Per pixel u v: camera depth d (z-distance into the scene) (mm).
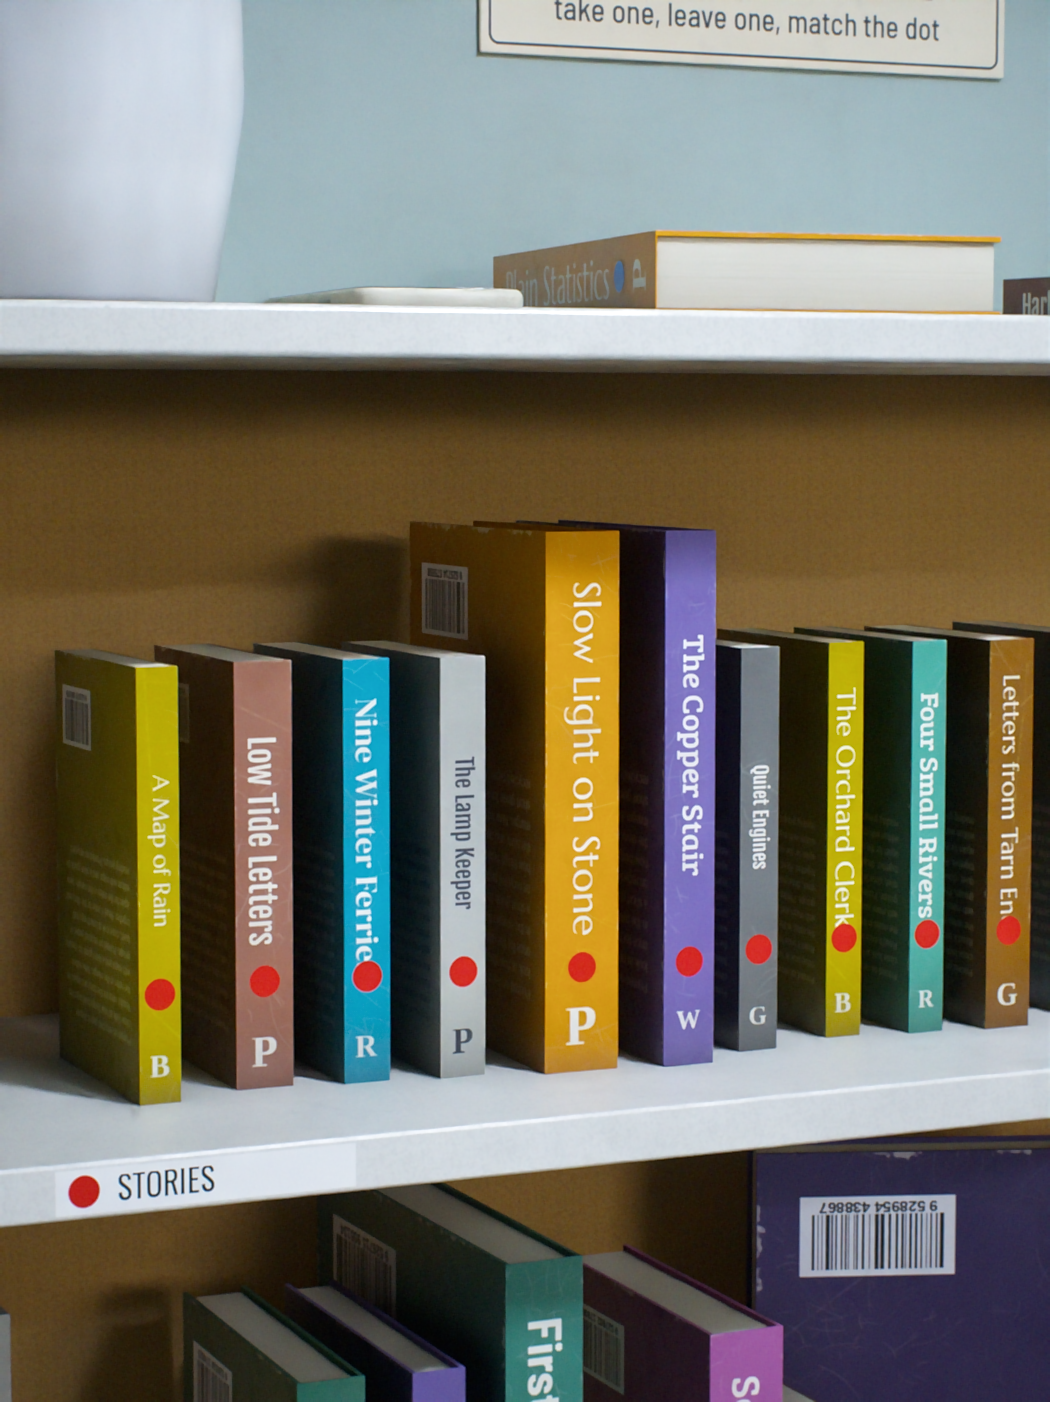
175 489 1527
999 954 1481
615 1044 1391
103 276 1248
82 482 1508
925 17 1686
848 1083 1361
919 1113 1366
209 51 1261
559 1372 1374
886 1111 1360
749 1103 1332
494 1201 1624
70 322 1178
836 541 1676
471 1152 1282
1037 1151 1573
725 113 1646
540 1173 1634
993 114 1711
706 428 1640
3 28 1224
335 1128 1275
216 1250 1565
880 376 1679
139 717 1303
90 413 1507
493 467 1593
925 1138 1598
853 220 1681
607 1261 1548
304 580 1557
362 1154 1263
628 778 1417
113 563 1517
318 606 1561
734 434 1647
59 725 1398
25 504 1498
